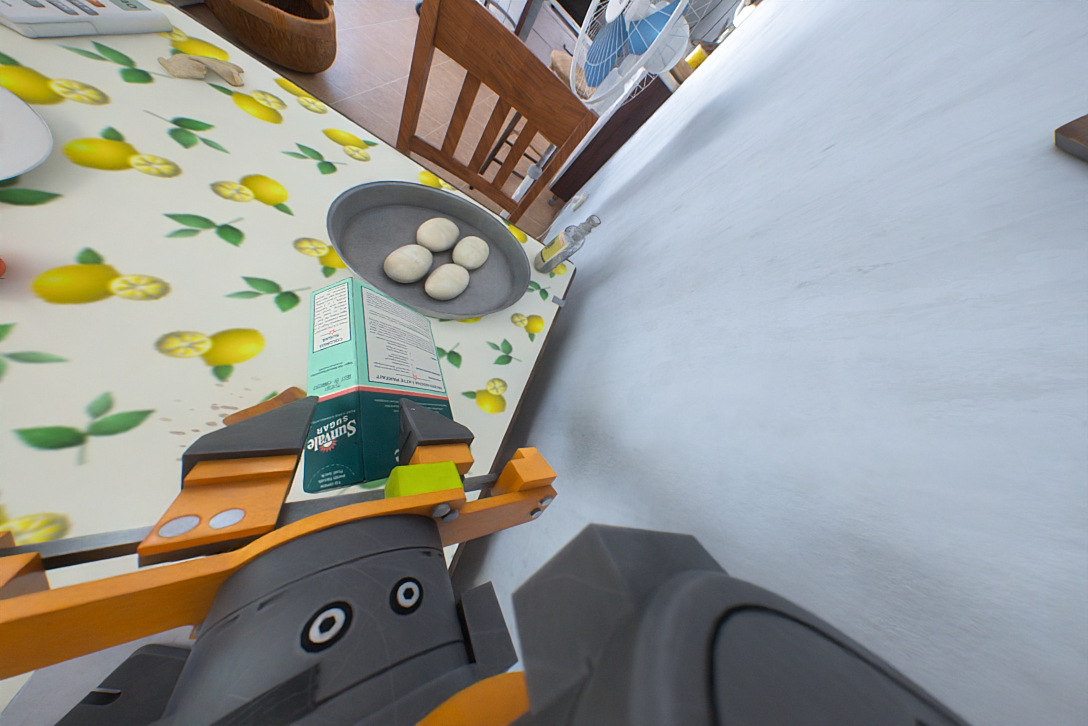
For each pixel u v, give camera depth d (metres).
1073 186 0.149
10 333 0.201
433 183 0.460
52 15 0.257
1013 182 0.169
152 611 0.060
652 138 0.989
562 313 0.646
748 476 0.185
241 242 0.292
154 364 0.233
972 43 0.244
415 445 0.116
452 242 0.415
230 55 0.349
